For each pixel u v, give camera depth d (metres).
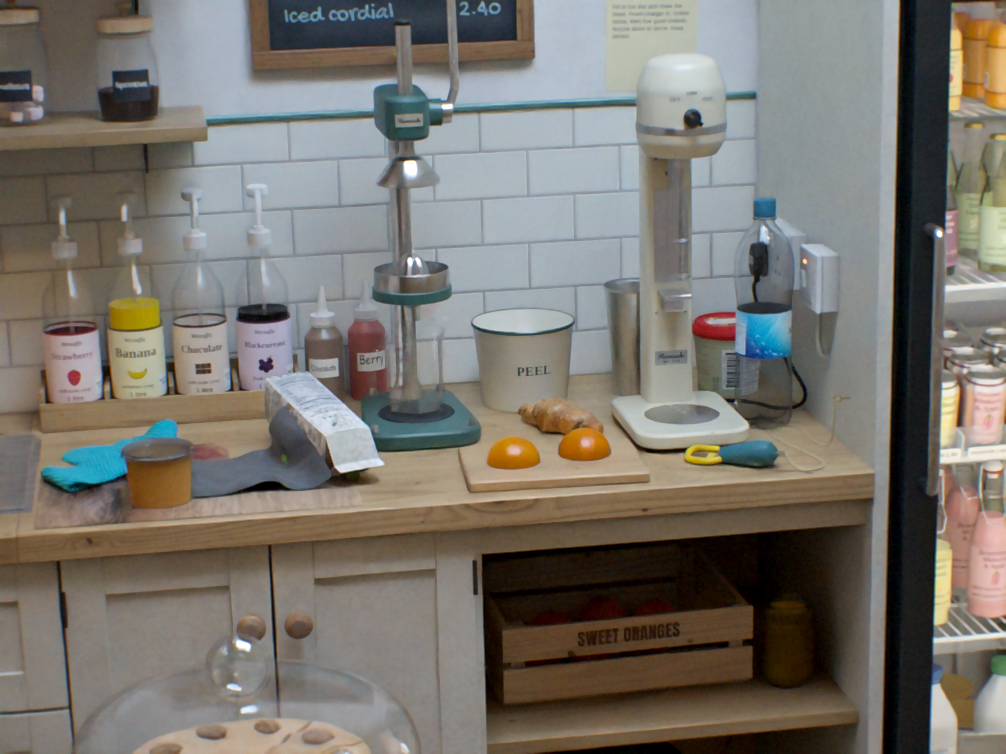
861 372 3.058
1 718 2.925
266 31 3.327
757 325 3.187
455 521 2.942
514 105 3.426
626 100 3.453
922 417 3.010
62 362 3.296
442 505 2.933
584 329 3.542
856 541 3.129
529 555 3.598
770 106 3.416
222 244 3.409
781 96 3.353
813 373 3.284
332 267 3.448
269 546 2.949
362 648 2.991
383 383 3.440
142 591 2.913
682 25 3.448
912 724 3.128
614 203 3.497
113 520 2.893
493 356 3.337
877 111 2.918
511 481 2.977
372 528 2.925
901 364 3.015
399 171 3.144
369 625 2.984
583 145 3.465
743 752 3.754
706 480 3.004
